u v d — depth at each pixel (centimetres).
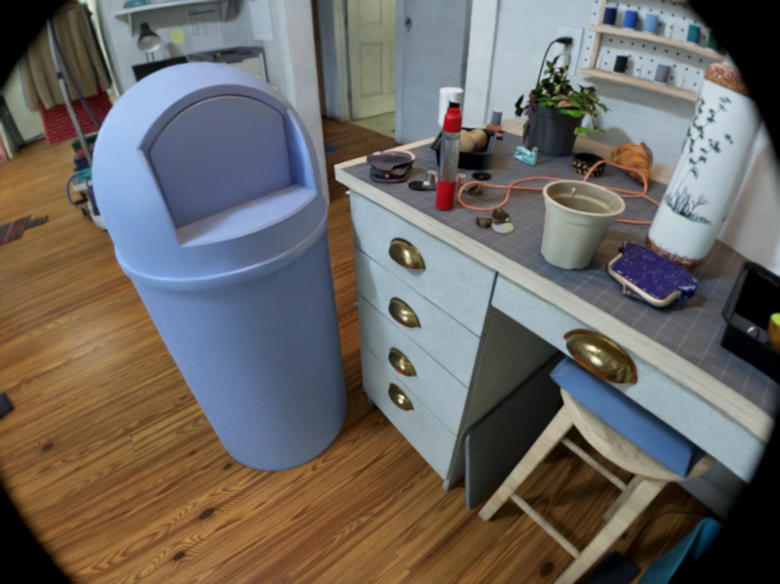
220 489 105.9
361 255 85.5
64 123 249.5
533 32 87.9
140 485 105.8
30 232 239.8
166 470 110.0
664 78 64.6
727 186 34.0
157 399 131.2
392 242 71.1
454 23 250.8
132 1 166.6
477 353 65.3
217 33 220.2
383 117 430.4
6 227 246.6
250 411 89.8
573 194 45.6
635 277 40.0
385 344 94.2
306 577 87.9
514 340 73.9
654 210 57.1
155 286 64.9
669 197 39.6
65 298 178.8
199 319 69.9
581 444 114.1
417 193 62.5
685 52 61.8
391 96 434.3
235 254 63.3
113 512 98.6
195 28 210.9
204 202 65.4
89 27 211.8
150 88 55.8
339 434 120.3
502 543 92.9
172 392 133.7
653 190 63.4
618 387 43.9
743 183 44.2
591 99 70.6
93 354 148.4
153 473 109.1
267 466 108.6
